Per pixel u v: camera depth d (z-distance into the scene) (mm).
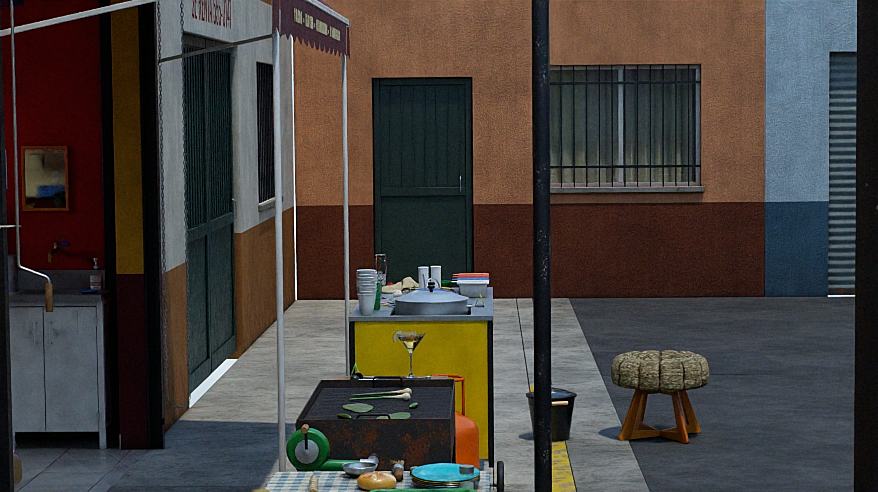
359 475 5414
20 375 10288
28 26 6729
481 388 8504
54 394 10294
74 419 10302
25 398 10298
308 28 8010
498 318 16481
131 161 10188
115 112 10171
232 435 10718
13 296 10234
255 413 11482
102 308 10260
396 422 5954
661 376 10276
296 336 15324
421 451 5958
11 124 10590
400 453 5961
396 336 6978
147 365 10268
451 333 8489
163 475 9568
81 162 10597
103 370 10279
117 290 10242
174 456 10088
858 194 548
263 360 13888
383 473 5267
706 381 10423
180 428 10970
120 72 10154
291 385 12625
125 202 10205
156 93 10187
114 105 10168
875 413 542
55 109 10578
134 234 10217
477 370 8498
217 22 13074
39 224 10628
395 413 6179
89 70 10557
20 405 10302
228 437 10654
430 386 6806
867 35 540
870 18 538
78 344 10269
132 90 10160
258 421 11188
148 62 10202
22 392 10296
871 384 544
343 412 6263
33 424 10310
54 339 10271
